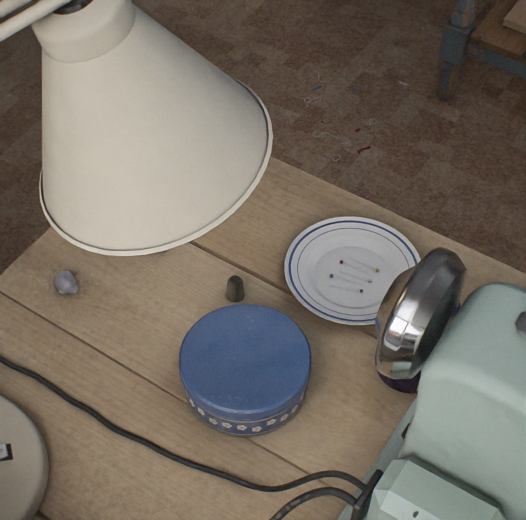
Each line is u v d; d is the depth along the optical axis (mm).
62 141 498
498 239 1928
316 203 983
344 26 2381
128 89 473
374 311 879
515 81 2251
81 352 863
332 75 2256
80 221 524
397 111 2176
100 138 485
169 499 771
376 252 935
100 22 450
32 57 2296
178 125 492
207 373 794
